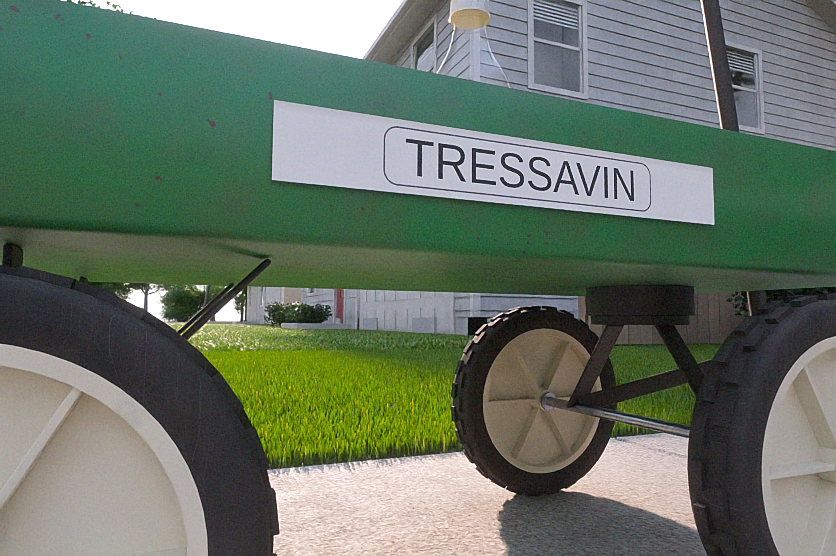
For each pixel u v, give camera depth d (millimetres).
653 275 454
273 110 280
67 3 246
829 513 409
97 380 232
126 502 247
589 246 353
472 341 747
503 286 606
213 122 268
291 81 283
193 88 265
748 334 412
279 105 279
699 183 388
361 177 293
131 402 236
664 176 376
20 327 220
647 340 5222
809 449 423
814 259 437
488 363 727
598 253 356
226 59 271
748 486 366
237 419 253
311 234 286
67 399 229
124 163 253
